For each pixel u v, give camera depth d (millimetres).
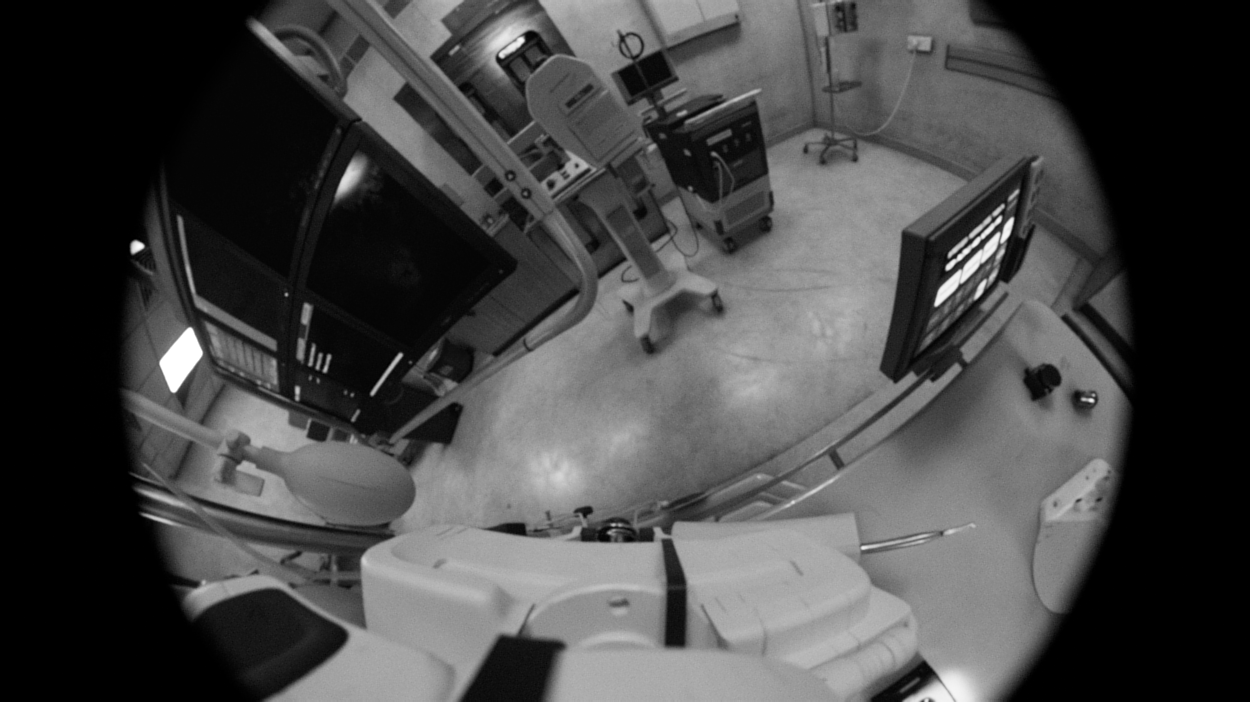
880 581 158
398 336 495
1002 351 153
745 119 867
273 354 377
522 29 643
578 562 84
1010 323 150
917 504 174
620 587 52
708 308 1423
